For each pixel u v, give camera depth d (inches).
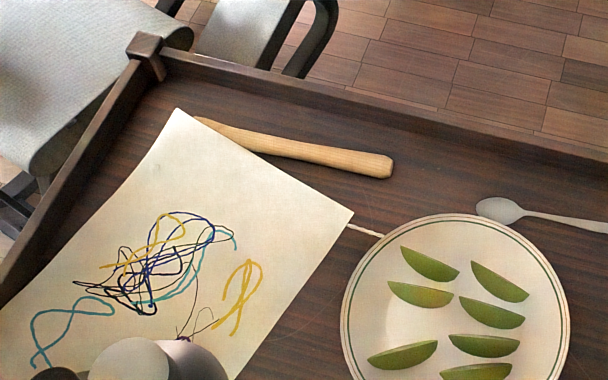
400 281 27.55
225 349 26.38
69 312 27.06
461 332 26.56
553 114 66.13
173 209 29.28
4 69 44.10
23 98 43.11
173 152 30.22
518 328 26.65
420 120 30.32
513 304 27.13
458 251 28.15
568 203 29.62
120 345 18.10
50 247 28.46
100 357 17.98
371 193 29.80
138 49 31.45
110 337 26.58
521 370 25.72
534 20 72.02
